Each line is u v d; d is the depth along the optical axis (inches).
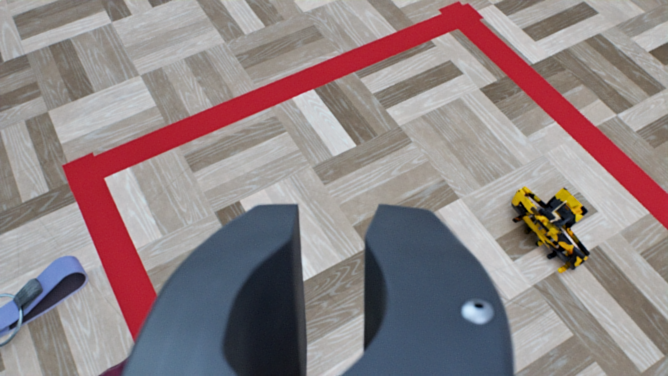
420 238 5.59
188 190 21.33
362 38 25.84
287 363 6.17
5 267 19.59
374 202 21.00
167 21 26.58
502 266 19.54
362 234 20.26
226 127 23.00
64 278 19.27
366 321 5.99
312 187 21.38
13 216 20.74
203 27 26.33
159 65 24.98
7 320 18.10
